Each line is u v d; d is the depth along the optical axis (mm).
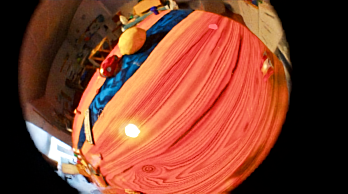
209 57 150
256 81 61
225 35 147
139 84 206
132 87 213
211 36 169
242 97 80
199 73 148
